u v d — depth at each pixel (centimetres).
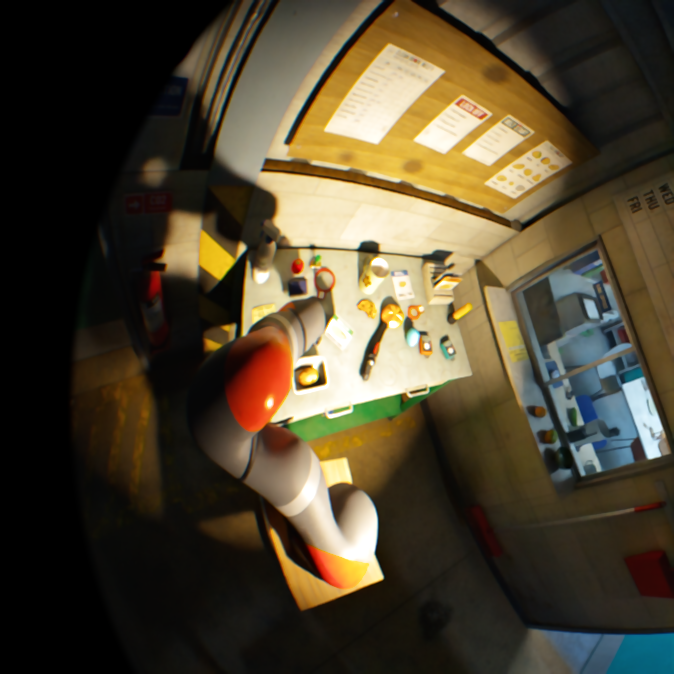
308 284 66.1
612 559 172.7
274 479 24.4
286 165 28.9
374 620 109.5
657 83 78.5
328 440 122.7
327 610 84.9
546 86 66.6
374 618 110.2
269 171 23.6
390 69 27.1
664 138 117.5
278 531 43.8
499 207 119.6
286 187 34.3
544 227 147.8
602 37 52.3
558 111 75.5
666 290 136.6
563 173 114.2
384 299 102.3
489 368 171.9
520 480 179.9
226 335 51.0
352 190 59.4
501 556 200.1
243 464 18.6
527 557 192.2
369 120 38.4
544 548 185.7
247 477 19.5
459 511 201.9
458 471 195.6
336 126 31.4
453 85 45.3
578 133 91.1
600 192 136.8
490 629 182.4
